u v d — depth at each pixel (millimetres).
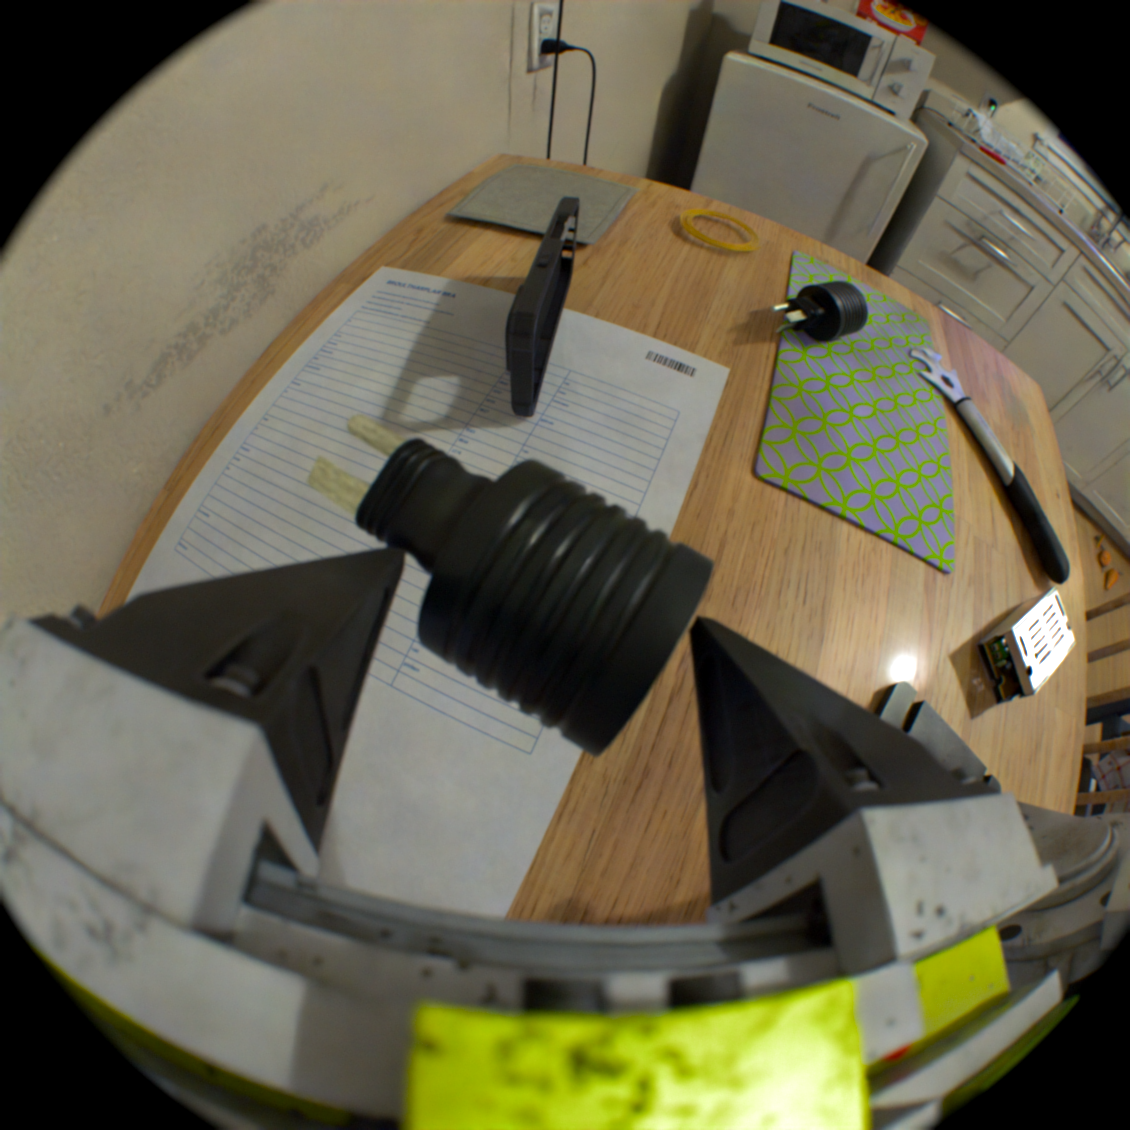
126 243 148
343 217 319
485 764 223
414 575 253
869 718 77
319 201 282
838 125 724
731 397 314
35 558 168
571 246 315
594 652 82
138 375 211
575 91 523
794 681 86
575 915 199
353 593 74
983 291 926
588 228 368
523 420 293
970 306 993
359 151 282
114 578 235
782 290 372
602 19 420
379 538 103
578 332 325
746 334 341
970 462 323
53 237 95
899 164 733
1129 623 1166
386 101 263
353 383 297
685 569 89
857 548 280
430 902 195
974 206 717
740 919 62
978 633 266
